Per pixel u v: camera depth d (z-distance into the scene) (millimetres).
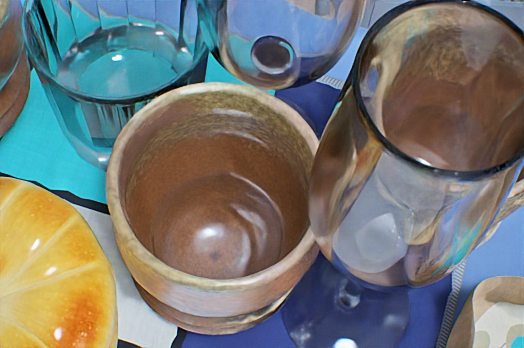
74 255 392
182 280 360
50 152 486
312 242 368
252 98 389
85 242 398
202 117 405
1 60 413
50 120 492
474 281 474
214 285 360
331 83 507
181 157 426
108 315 393
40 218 395
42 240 391
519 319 462
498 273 476
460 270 475
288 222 425
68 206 407
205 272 452
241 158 429
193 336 457
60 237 394
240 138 421
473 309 454
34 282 387
